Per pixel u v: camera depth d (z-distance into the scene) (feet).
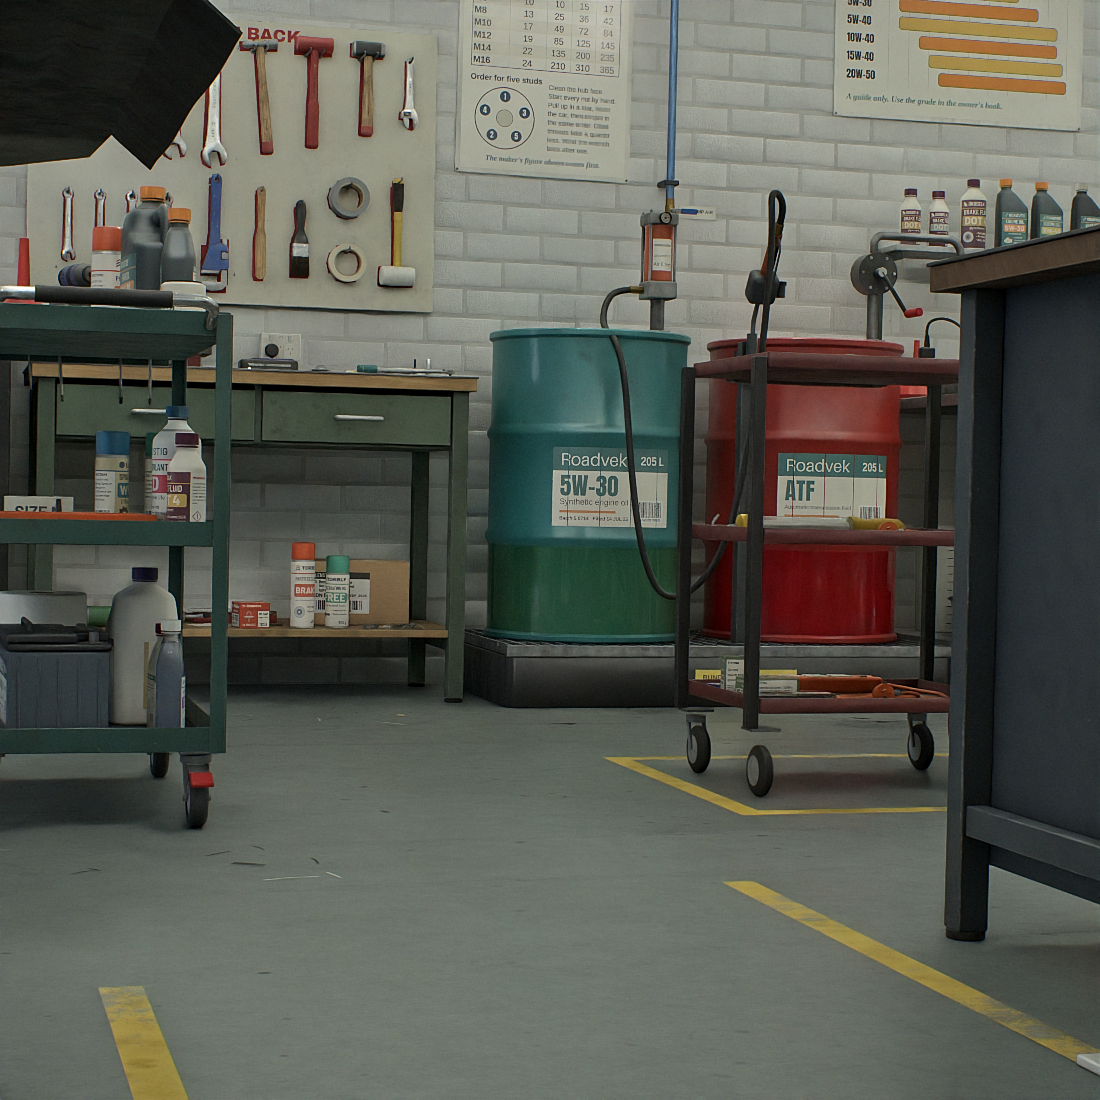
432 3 21.640
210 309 11.888
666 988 8.460
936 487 15.686
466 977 8.577
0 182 20.594
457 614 19.881
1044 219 22.923
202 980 8.425
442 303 21.763
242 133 21.082
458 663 19.898
